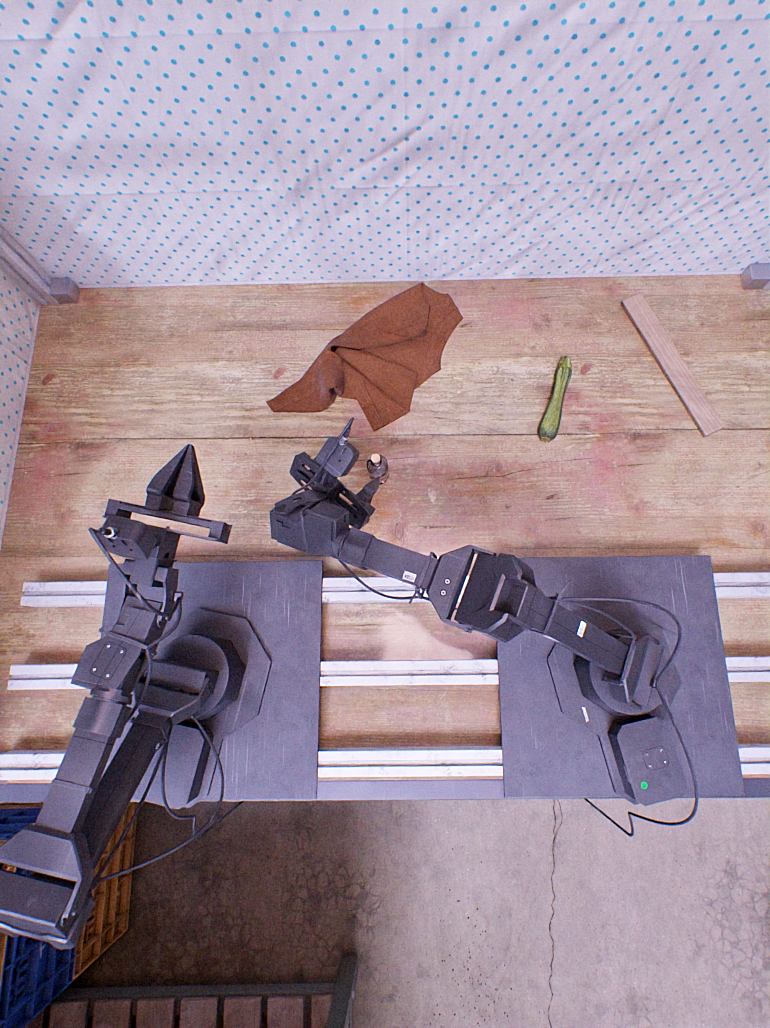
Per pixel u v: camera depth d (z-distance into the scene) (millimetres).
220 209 1011
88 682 661
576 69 776
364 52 751
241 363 1167
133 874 1631
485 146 891
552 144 889
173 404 1148
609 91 806
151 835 1655
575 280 1199
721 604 1030
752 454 1098
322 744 986
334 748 970
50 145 882
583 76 785
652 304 1182
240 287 1211
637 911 1584
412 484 1097
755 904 1583
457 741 983
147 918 1603
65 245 1094
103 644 677
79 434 1136
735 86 801
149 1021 1374
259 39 734
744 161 923
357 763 946
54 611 1051
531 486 1091
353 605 1043
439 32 728
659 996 1535
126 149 890
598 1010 1530
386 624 1033
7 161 909
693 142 888
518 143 887
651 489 1085
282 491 1099
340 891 1610
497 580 681
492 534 1070
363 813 1658
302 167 926
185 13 704
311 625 990
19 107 821
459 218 1037
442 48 747
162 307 1203
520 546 1063
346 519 784
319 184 960
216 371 1164
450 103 821
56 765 955
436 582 725
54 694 1015
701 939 1565
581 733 939
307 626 990
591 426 1119
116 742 950
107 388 1159
